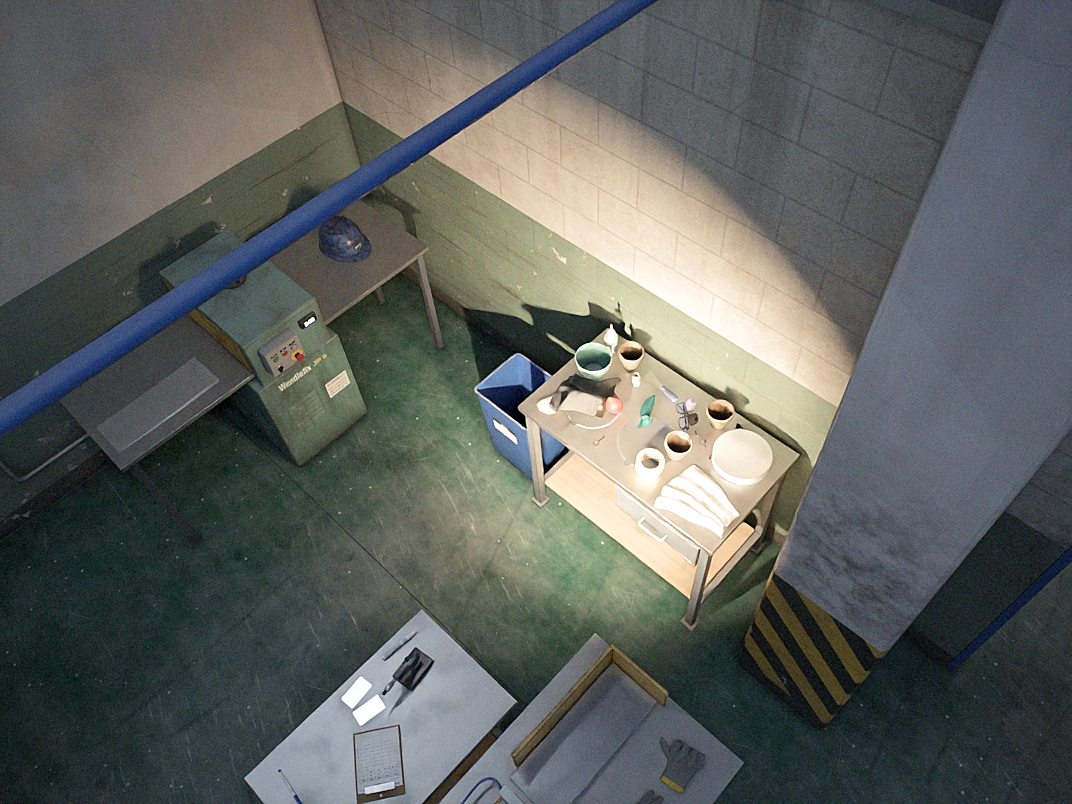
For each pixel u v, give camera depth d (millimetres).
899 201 2423
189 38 3679
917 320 1832
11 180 3454
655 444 3544
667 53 2686
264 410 4127
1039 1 1276
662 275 3446
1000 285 1632
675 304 3509
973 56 2020
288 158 4418
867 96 2284
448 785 3432
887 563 2492
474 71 3475
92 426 3802
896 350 1931
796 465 3625
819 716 3551
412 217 4763
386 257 4341
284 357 3874
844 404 2179
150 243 4090
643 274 3535
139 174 3853
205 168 4087
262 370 3903
